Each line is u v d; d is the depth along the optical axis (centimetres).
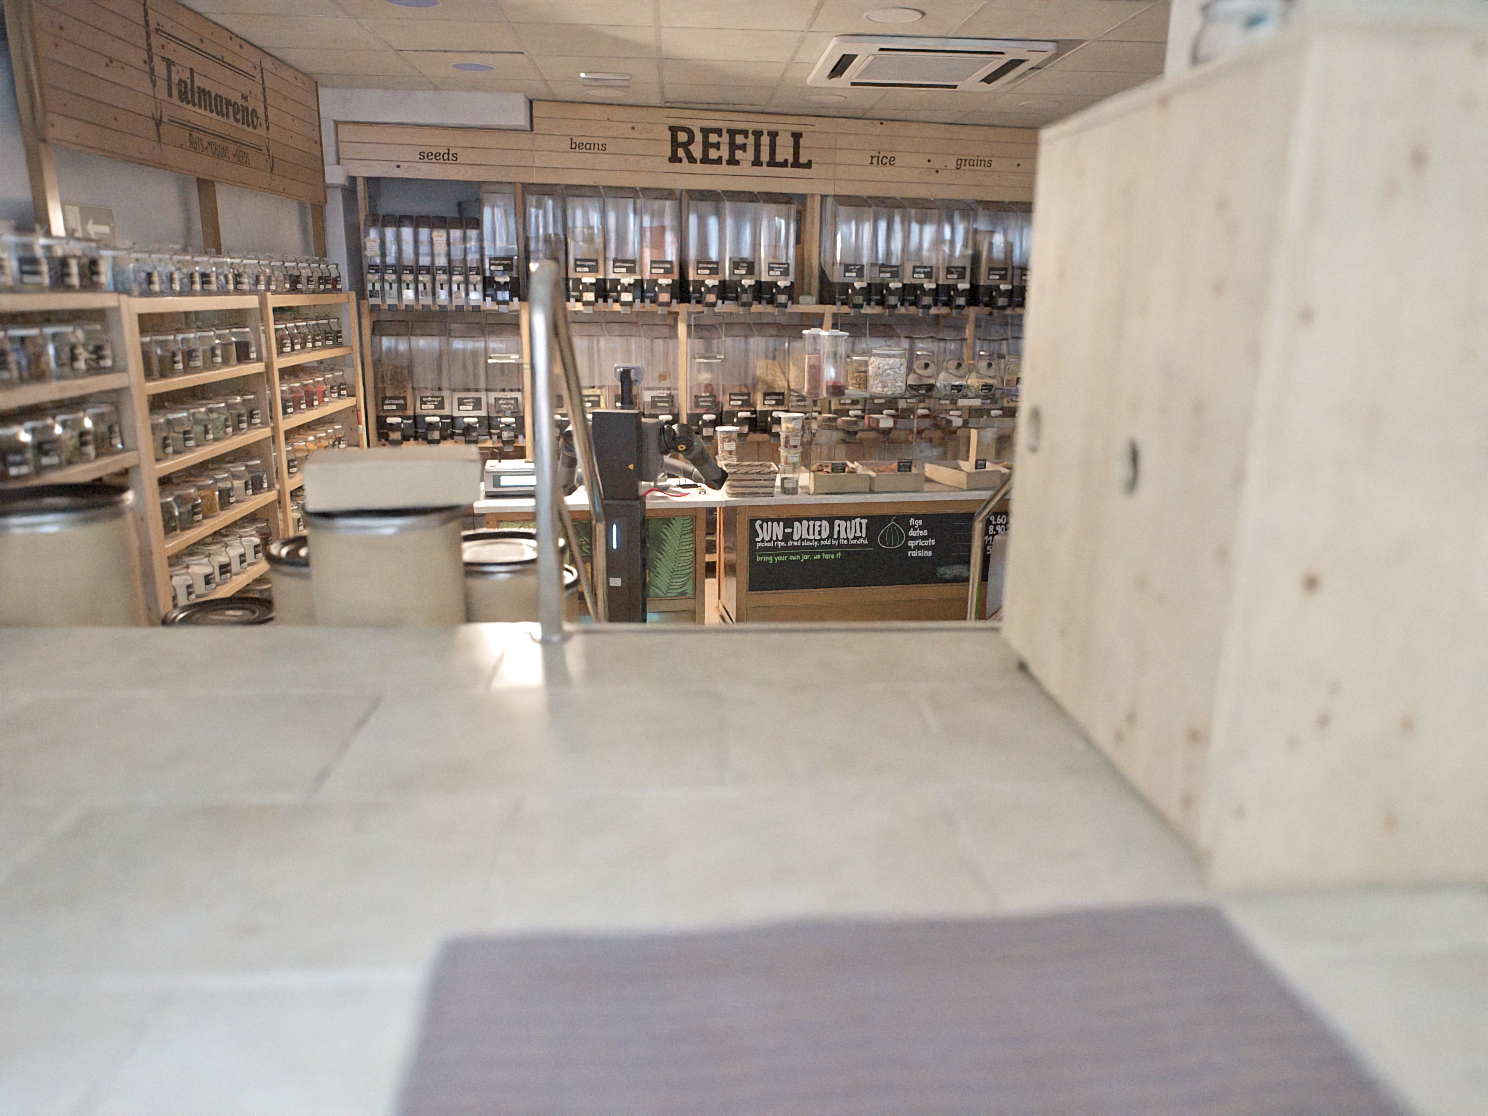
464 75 519.1
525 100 568.3
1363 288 109.2
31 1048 97.9
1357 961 113.7
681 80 523.3
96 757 157.5
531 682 189.7
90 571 221.3
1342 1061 97.3
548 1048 98.1
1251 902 124.4
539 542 207.1
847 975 109.1
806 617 509.6
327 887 124.7
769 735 168.8
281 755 159.1
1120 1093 93.6
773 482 485.2
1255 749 121.8
